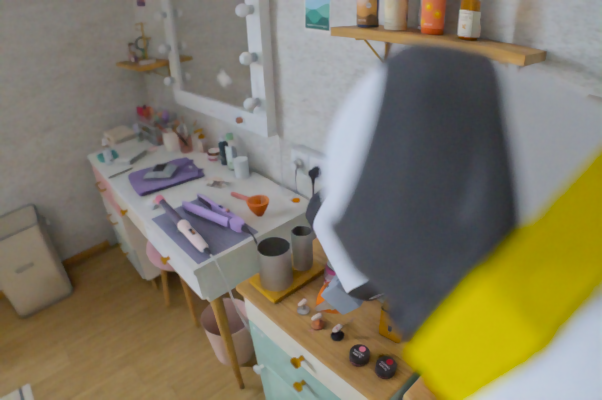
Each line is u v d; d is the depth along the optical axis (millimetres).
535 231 90
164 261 1153
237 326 1682
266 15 1077
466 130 99
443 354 103
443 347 102
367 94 125
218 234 1132
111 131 1947
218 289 1100
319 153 1175
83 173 2024
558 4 531
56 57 1654
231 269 1106
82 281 2033
